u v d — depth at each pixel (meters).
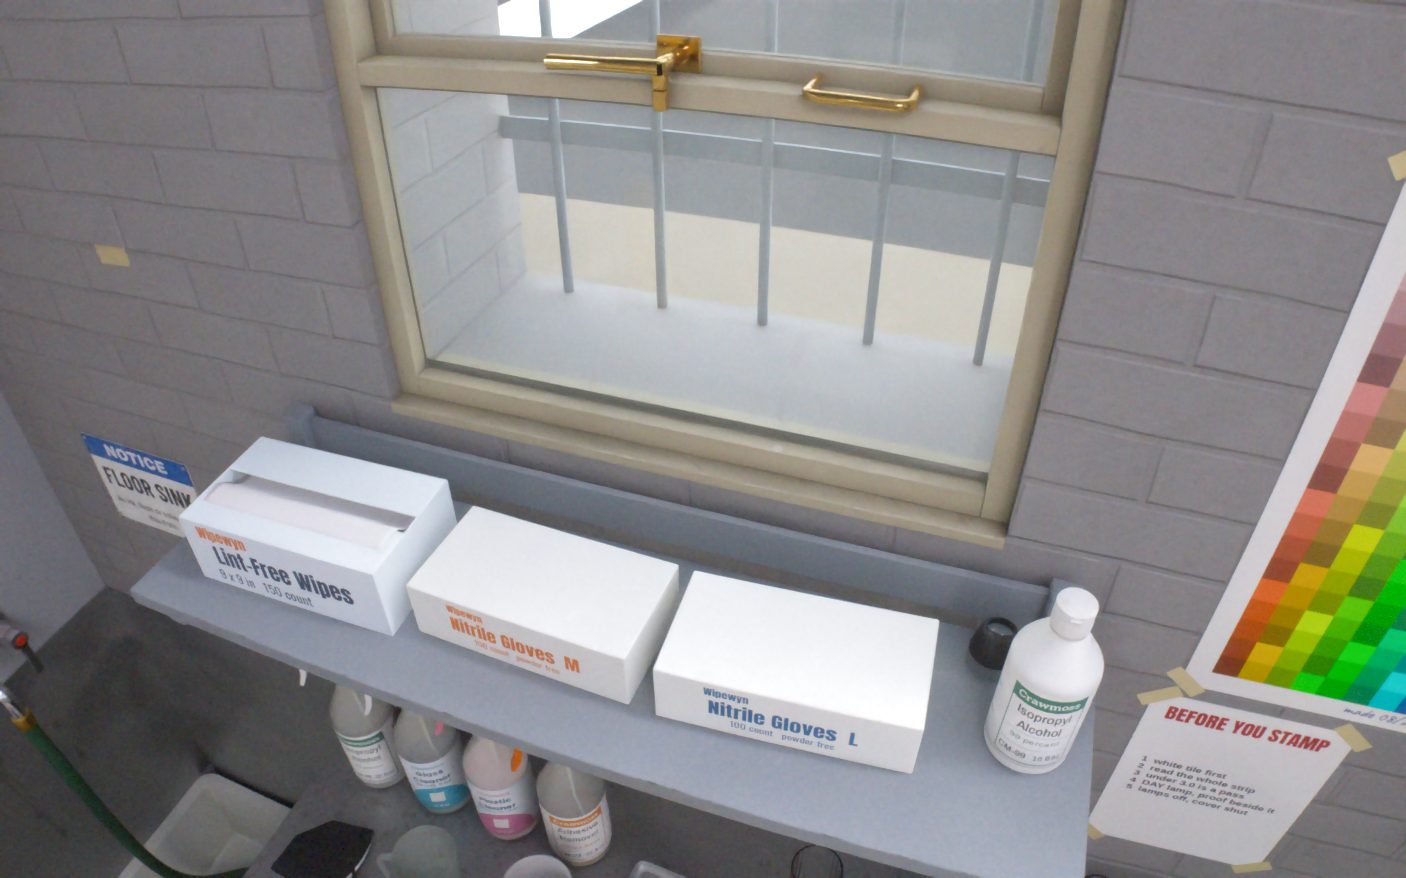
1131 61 0.583
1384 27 0.513
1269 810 0.939
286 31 0.798
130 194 0.999
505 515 0.911
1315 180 0.580
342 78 0.832
